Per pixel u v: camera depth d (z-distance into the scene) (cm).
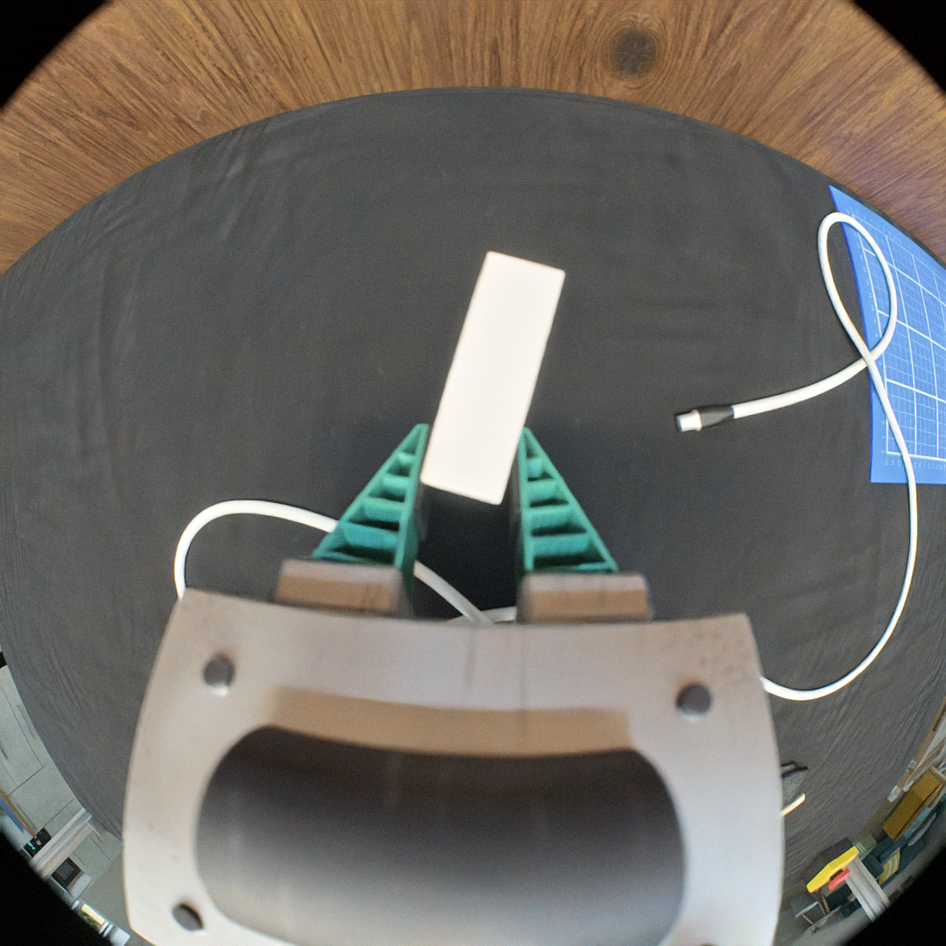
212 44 8.9
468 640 6.1
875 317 17.3
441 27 12.1
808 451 18.5
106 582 20.2
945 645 19.1
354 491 19.2
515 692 5.5
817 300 17.8
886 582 18.8
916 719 19.8
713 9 7.0
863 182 14.9
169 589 20.0
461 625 6.3
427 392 18.8
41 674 21.8
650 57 12.6
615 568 8.8
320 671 5.6
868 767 20.2
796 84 9.7
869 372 17.8
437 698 5.4
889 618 19.0
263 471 19.3
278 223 18.4
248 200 18.3
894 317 16.7
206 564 19.7
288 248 18.5
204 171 18.1
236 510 18.9
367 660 5.8
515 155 17.8
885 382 17.6
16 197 9.9
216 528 19.6
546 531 10.6
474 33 12.6
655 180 17.7
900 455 17.9
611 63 14.0
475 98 17.5
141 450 19.4
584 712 5.3
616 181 17.8
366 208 18.2
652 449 18.7
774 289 17.9
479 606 19.4
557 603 7.8
